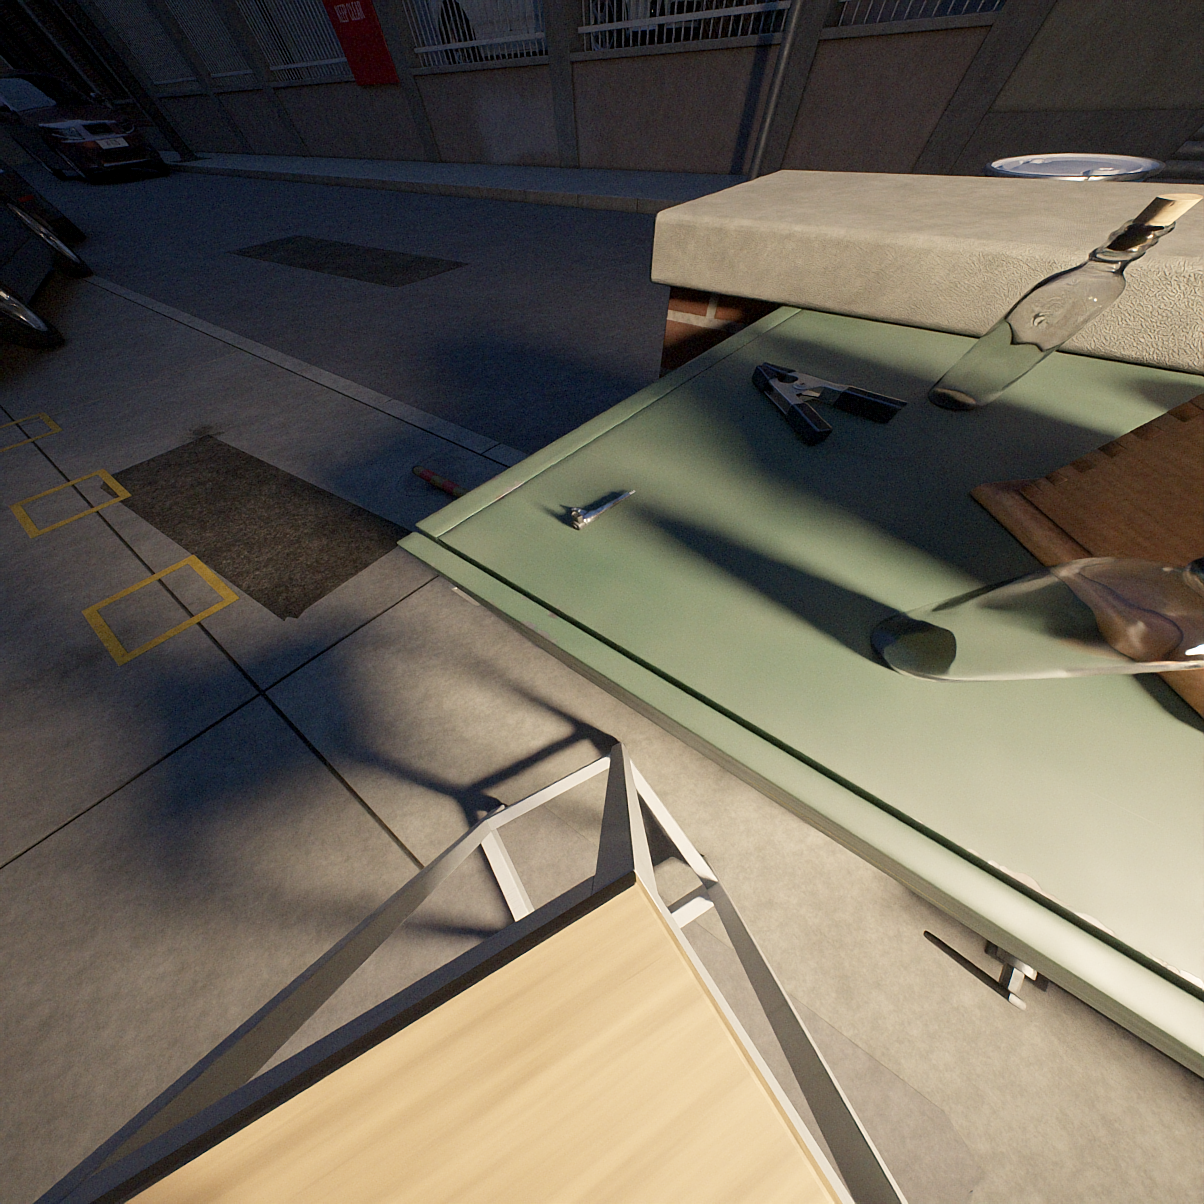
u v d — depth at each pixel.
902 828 0.110
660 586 0.161
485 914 0.703
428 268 3.022
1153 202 0.140
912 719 0.125
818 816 0.135
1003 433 0.209
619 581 0.164
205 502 1.451
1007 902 0.100
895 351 0.268
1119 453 0.135
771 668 0.138
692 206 0.319
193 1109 0.206
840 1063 0.579
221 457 1.623
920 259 0.252
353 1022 0.189
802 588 0.157
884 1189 0.229
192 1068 0.228
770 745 0.125
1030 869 0.101
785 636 0.145
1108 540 0.142
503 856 0.655
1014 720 0.123
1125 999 0.089
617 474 0.206
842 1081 0.569
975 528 0.171
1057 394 0.227
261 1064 0.239
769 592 0.157
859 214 0.278
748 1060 0.155
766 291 0.318
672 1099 0.147
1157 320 0.220
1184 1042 0.085
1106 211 0.251
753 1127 0.142
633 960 0.170
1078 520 0.149
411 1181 0.139
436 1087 0.152
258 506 1.421
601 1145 0.142
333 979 0.305
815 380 0.229
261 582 1.202
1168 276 0.205
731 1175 0.136
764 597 0.155
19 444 1.775
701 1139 0.141
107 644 1.096
